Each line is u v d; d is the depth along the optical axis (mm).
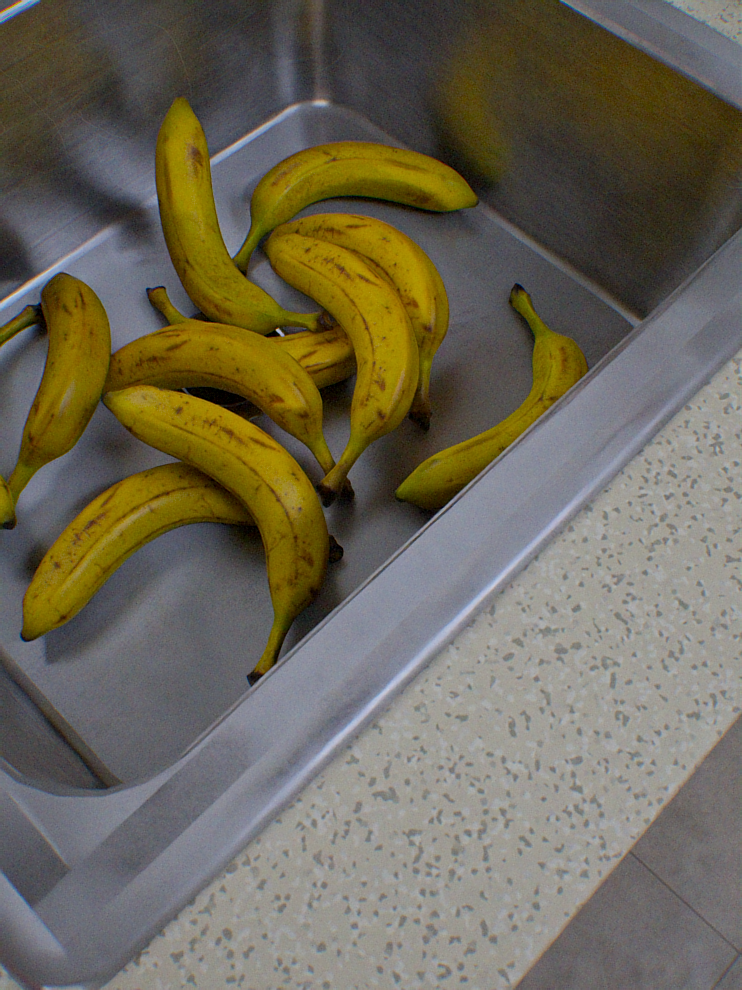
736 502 389
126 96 610
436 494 553
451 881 322
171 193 602
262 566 557
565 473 390
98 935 309
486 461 551
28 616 513
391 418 544
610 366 415
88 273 651
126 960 308
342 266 569
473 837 329
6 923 310
